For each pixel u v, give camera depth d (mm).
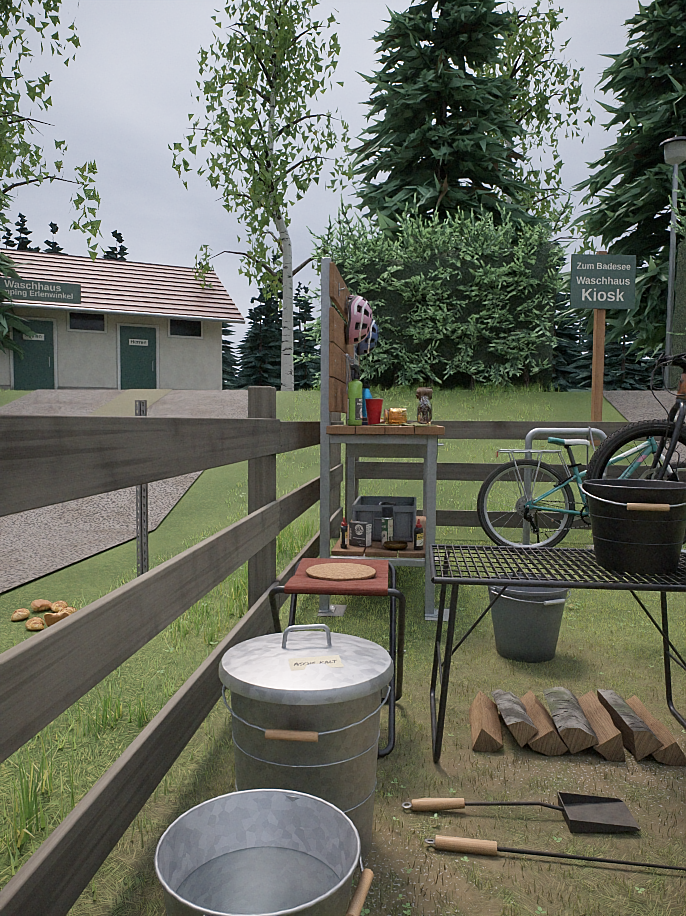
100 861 1115
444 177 12727
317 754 1180
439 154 11327
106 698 1849
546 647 2324
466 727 1834
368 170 12833
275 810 1049
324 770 1186
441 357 9246
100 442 1093
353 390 2877
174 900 831
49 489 943
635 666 2302
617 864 1270
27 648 896
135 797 1253
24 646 897
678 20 12870
